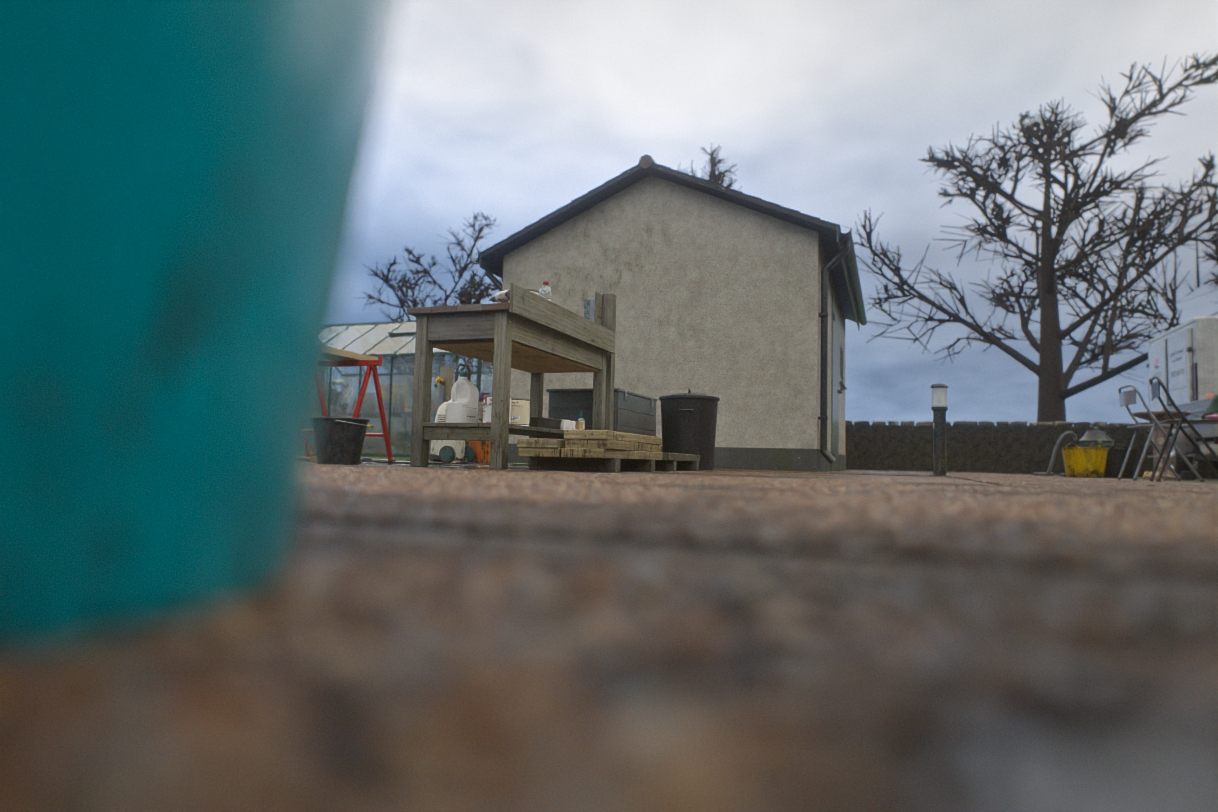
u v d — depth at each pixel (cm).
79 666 20.0
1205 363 983.7
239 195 26.2
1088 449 832.2
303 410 33.2
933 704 18.6
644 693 20.8
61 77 20.8
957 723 17.7
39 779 13.7
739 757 15.8
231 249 26.2
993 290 2719.6
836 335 958.4
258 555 30.8
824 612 30.7
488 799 12.8
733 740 16.2
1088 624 29.1
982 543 59.0
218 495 27.4
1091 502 144.2
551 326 438.7
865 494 158.6
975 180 2547.8
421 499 99.8
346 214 34.5
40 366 21.2
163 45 23.0
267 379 29.3
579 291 820.8
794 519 82.3
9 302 20.5
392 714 17.5
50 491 21.8
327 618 26.7
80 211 21.6
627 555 48.0
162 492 25.0
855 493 163.8
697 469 540.1
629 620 27.6
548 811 12.7
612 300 546.6
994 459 1335.2
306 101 28.9
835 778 13.8
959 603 32.9
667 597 32.9
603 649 24.1
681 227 787.4
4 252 20.2
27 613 21.7
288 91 27.8
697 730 16.4
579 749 15.5
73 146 21.2
